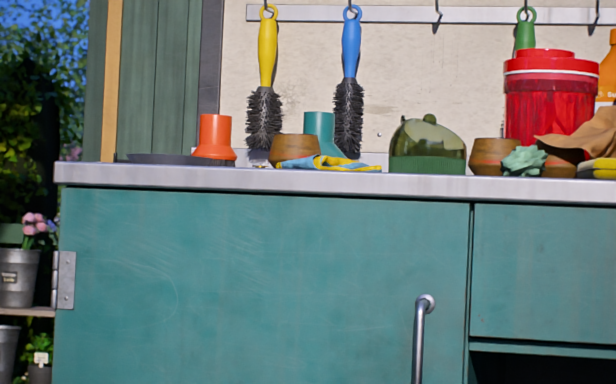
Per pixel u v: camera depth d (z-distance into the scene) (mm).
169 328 1885
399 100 2430
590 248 1773
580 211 1777
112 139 4555
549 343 1801
